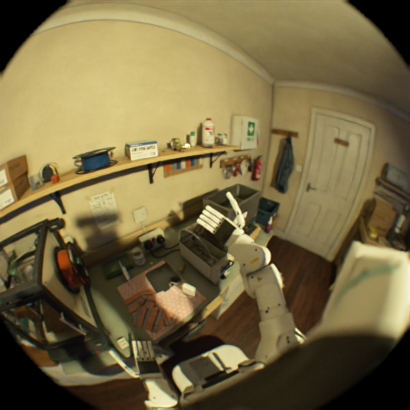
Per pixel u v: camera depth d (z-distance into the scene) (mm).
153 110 698
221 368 553
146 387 131
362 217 1129
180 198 1079
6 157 167
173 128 836
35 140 292
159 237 823
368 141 905
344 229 1402
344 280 111
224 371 360
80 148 493
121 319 424
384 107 535
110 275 627
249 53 881
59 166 434
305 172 1670
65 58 211
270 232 1030
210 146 842
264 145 1833
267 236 991
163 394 113
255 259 362
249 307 1230
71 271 309
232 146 997
